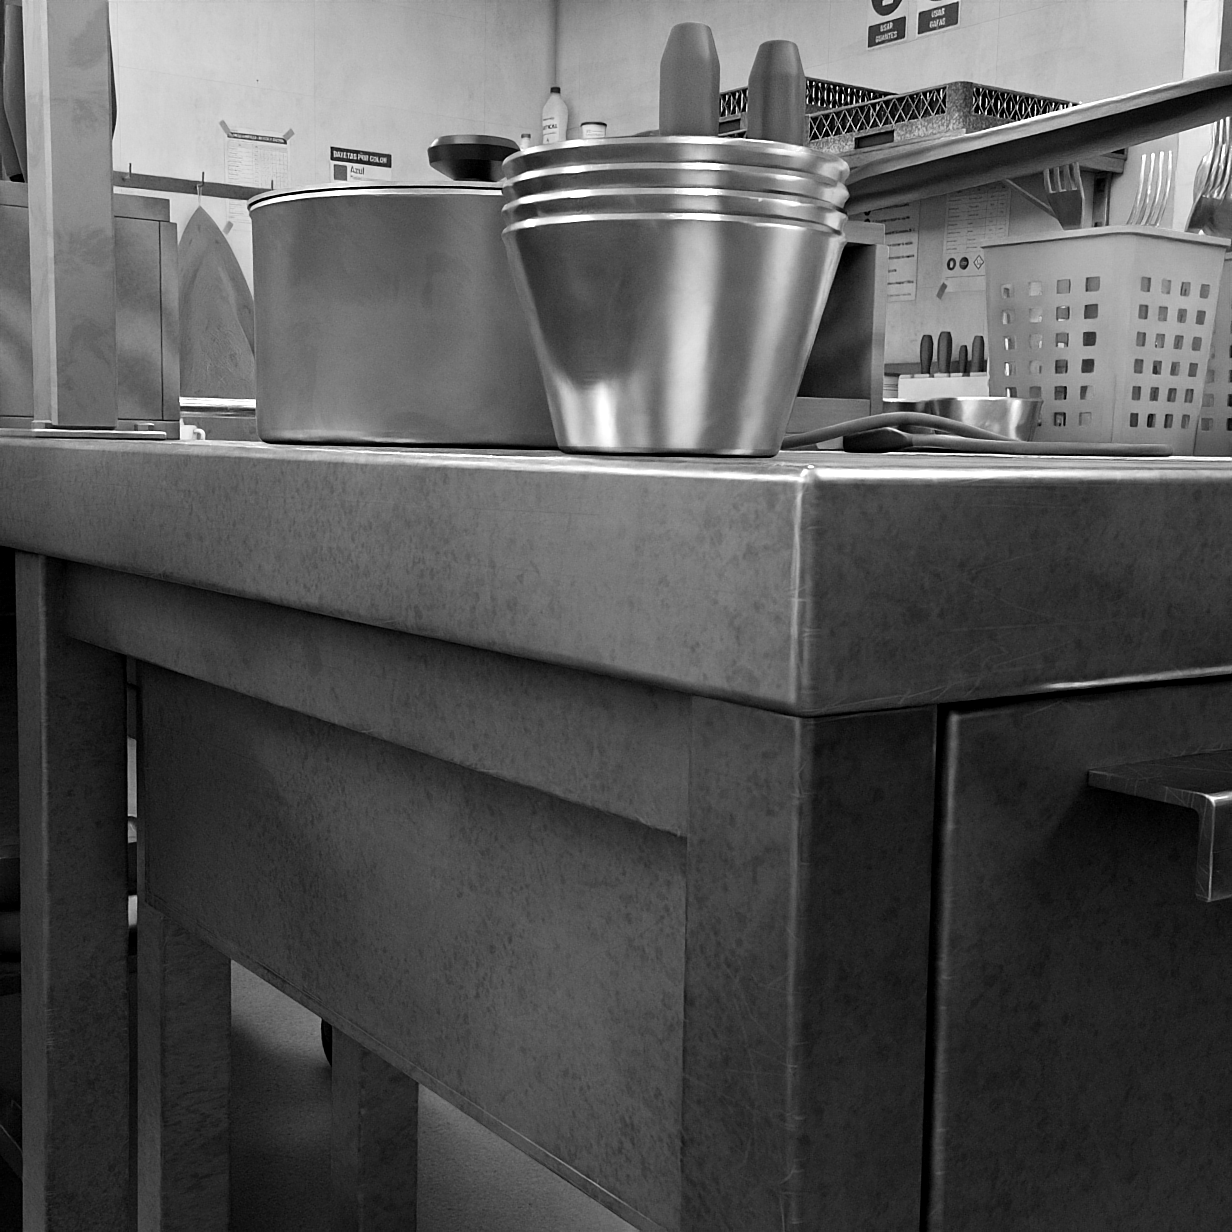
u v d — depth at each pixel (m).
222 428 5.009
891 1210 0.371
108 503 0.646
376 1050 0.597
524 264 0.438
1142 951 0.414
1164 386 1.012
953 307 4.219
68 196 0.754
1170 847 0.417
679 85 0.900
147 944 0.919
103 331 0.769
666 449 0.432
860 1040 0.360
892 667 0.338
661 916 0.454
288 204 0.641
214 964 0.920
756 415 0.437
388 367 0.625
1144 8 3.729
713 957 0.371
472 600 0.425
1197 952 0.427
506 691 0.456
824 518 0.323
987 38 4.094
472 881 0.536
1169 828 0.416
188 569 0.582
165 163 4.886
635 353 0.424
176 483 0.587
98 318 0.767
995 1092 0.387
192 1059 0.918
